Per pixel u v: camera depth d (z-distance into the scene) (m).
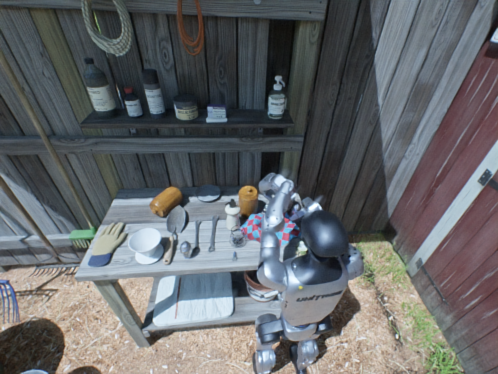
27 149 1.267
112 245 1.092
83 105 1.198
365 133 1.661
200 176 1.533
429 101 1.563
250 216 1.241
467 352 1.525
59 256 1.857
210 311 1.493
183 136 1.334
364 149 1.743
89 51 1.063
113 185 1.506
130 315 1.297
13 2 0.910
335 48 1.313
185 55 1.110
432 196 1.771
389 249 2.189
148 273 1.034
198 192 1.415
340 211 2.123
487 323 1.398
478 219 1.432
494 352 1.364
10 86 1.115
